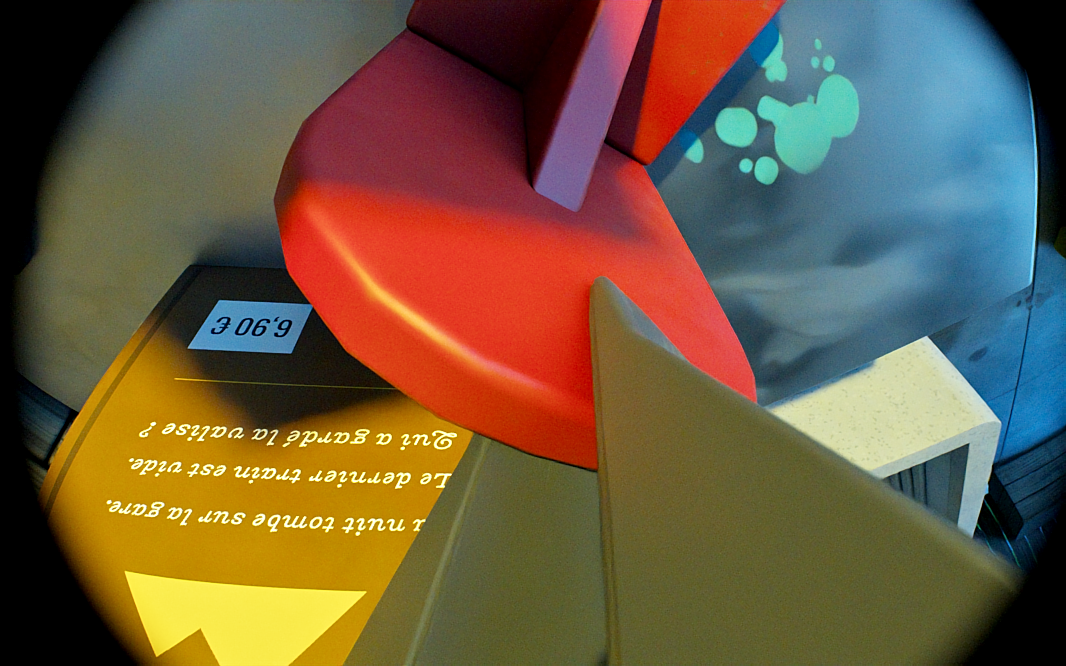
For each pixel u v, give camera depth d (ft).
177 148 0.553
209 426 0.480
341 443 0.492
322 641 0.350
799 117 0.589
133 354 0.534
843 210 0.699
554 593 0.187
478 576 0.167
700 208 0.682
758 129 0.601
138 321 0.748
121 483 0.413
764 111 0.582
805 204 0.688
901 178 0.662
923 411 1.444
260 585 0.373
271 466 0.459
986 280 0.827
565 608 0.186
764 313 0.846
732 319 0.851
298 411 0.514
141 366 0.523
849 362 0.970
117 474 0.418
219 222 0.635
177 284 0.640
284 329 0.603
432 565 0.167
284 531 0.412
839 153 0.630
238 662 0.323
